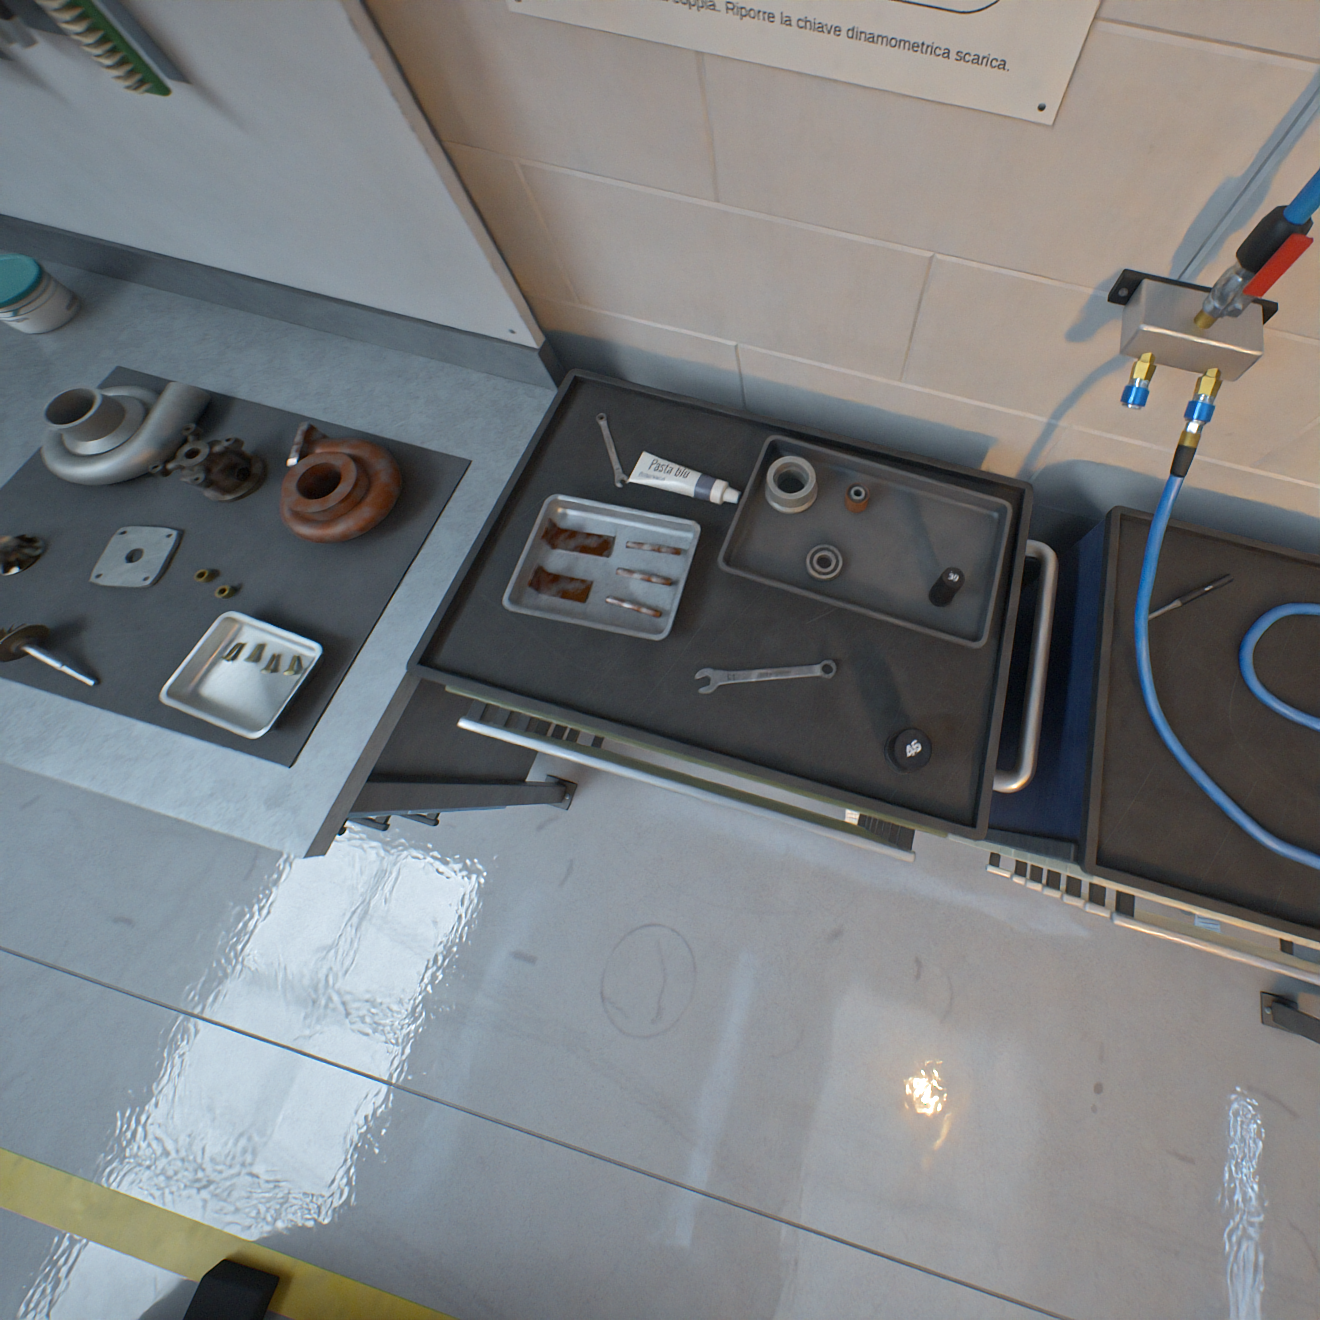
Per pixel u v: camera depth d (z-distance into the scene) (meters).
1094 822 0.708
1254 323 0.626
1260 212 0.570
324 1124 1.289
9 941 1.394
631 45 0.586
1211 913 0.717
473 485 0.940
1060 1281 1.239
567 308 0.983
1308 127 0.501
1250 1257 1.265
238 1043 1.337
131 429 0.904
